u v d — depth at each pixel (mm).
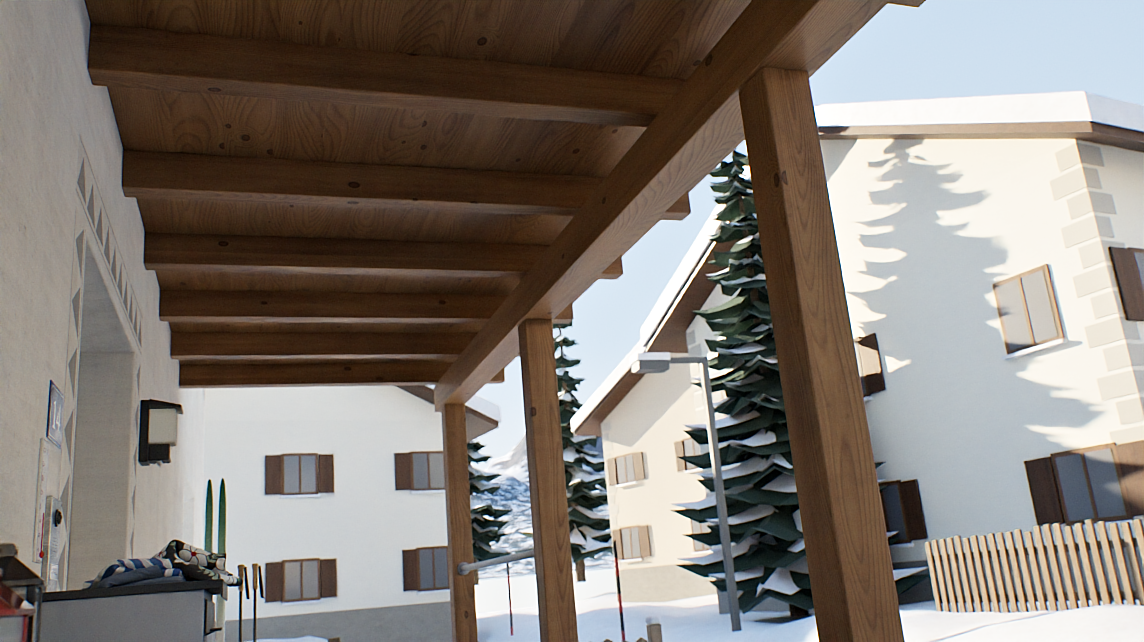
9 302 1509
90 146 2268
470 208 3200
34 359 1689
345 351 4920
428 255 3774
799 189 2073
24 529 1623
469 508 5419
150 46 2274
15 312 1548
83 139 2171
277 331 4833
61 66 1911
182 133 2791
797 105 2138
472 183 3177
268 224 3496
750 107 2189
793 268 2013
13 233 1531
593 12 2375
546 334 3966
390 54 2464
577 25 2425
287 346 4837
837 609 1853
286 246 3610
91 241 2294
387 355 5002
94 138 2326
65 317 1974
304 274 4048
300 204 3053
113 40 2250
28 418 1646
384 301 4363
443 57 2509
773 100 2121
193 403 6731
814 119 2142
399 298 4389
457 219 3601
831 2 1923
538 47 2508
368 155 3027
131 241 3080
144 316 3486
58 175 1889
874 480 1923
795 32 2019
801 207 2061
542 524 3733
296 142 2903
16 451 1562
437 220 3594
